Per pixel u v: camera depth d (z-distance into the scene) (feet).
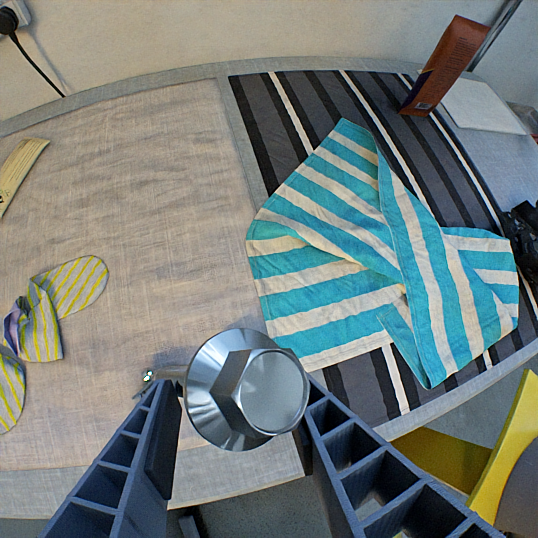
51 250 0.949
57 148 1.113
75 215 1.006
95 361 0.840
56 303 0.879
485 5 1.251
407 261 1.033
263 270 0.992
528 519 0.641
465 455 1.338
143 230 1.009
